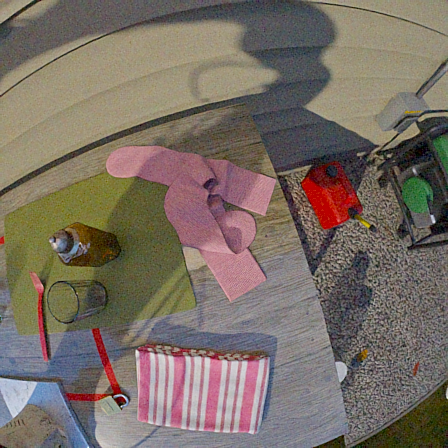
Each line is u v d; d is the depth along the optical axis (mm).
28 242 382
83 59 274
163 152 416
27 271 369
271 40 351
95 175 414
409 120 646
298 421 313
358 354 1000
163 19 263
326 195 984
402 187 992
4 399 280
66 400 307
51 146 427
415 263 1098
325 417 312
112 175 408
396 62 444
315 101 591
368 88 566
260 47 363
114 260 376
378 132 934
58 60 251
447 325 998
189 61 358
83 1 175
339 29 334
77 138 444
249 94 513
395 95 614
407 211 1166
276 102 564
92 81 322
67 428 282
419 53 389
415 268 1092
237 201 397
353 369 982
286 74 459
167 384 323
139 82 378
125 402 322
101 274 371
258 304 364
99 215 394
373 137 999
